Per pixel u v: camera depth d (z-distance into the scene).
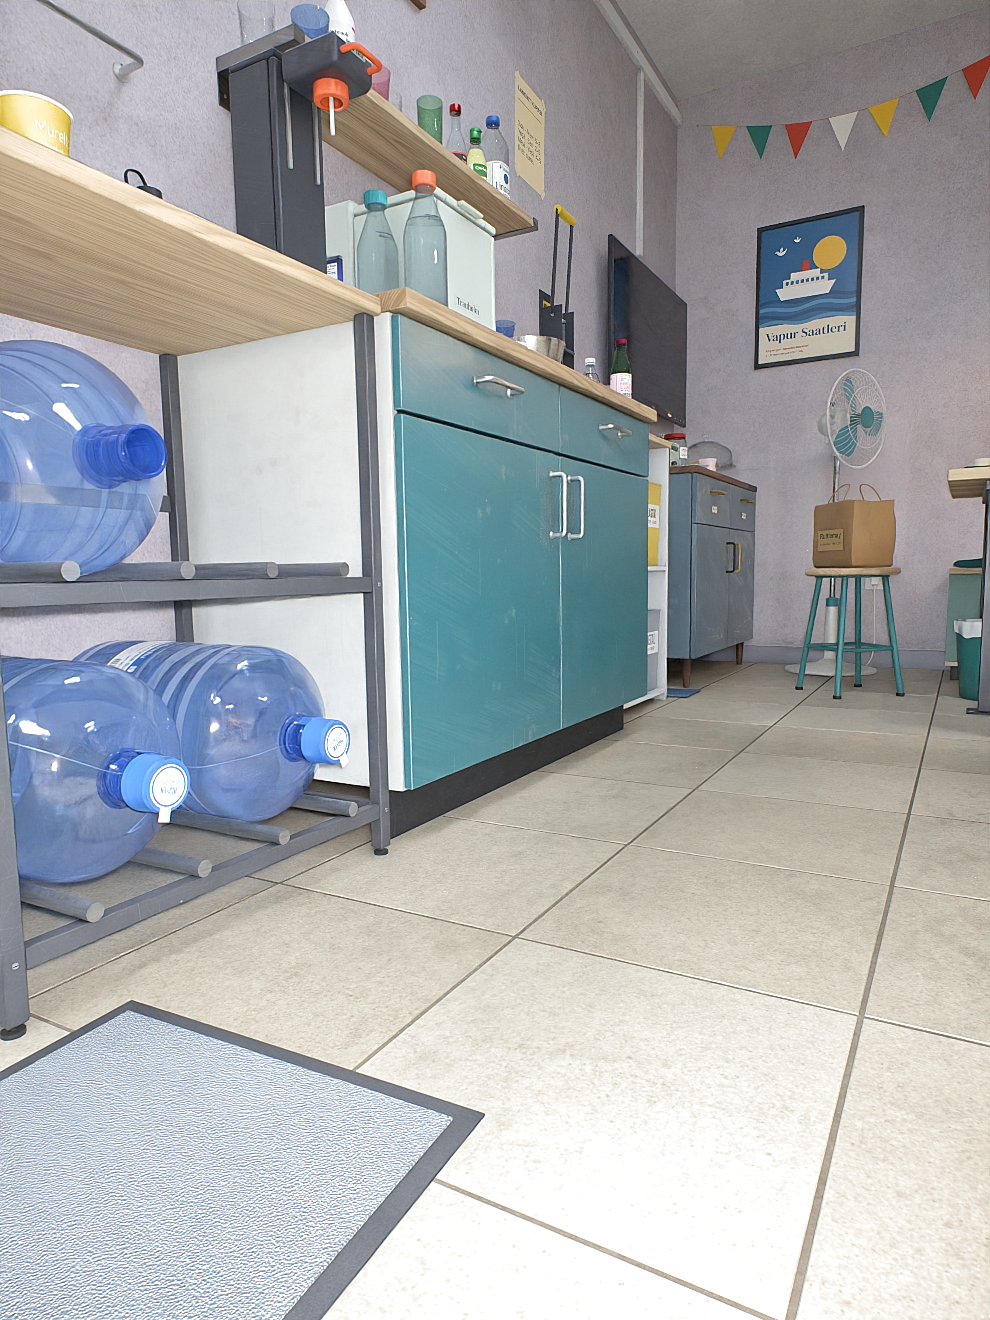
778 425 3.947
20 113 0.878
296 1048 0.819
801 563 3.962
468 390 1.482
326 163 1.907
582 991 0.921
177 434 1.515
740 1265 0.557
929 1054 0.794
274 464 1.452
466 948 1.030
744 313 3.969
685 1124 0.698
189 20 1.569
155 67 1.509
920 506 3.693
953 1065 0.776
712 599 3.382
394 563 1.349
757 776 1.861
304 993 0.926
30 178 0.838
